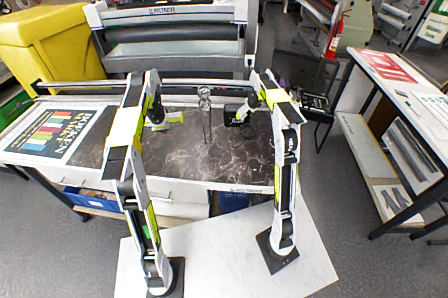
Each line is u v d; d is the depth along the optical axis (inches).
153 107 20.29
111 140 13.59
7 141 33.36
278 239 21.06
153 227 16.99
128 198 15.85
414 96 45.23
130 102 16.03
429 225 47.21
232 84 39.63
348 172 71.74
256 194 66.29
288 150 18.60
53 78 49.99
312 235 26.29
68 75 54.19
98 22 52.85
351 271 48.84
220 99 39.62
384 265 49.09
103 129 35.24
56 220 57.68
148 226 16.55
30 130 35.54
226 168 29.30
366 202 62.86
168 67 60.16
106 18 52.82
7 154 30.93
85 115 38.53
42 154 31.00
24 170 37.35
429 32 99.89
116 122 14.68
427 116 39.32
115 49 64.39
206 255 24.83
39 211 59.44
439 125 37.14
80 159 30.20
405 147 42.73
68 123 36.84
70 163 29.59
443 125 37.12
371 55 63.08
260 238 25.75
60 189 65.75
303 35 140.08
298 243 25.65
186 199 33.32
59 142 33.06
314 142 82.62
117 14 52.00
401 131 42.96
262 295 21.65
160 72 79.21
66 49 51.69
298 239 26.02
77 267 48.88
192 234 26.67
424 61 159.45
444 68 151.32
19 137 34.10
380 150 68.55
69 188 49.35
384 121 77.56
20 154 30.96
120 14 52.00
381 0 209.17
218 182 27.69
